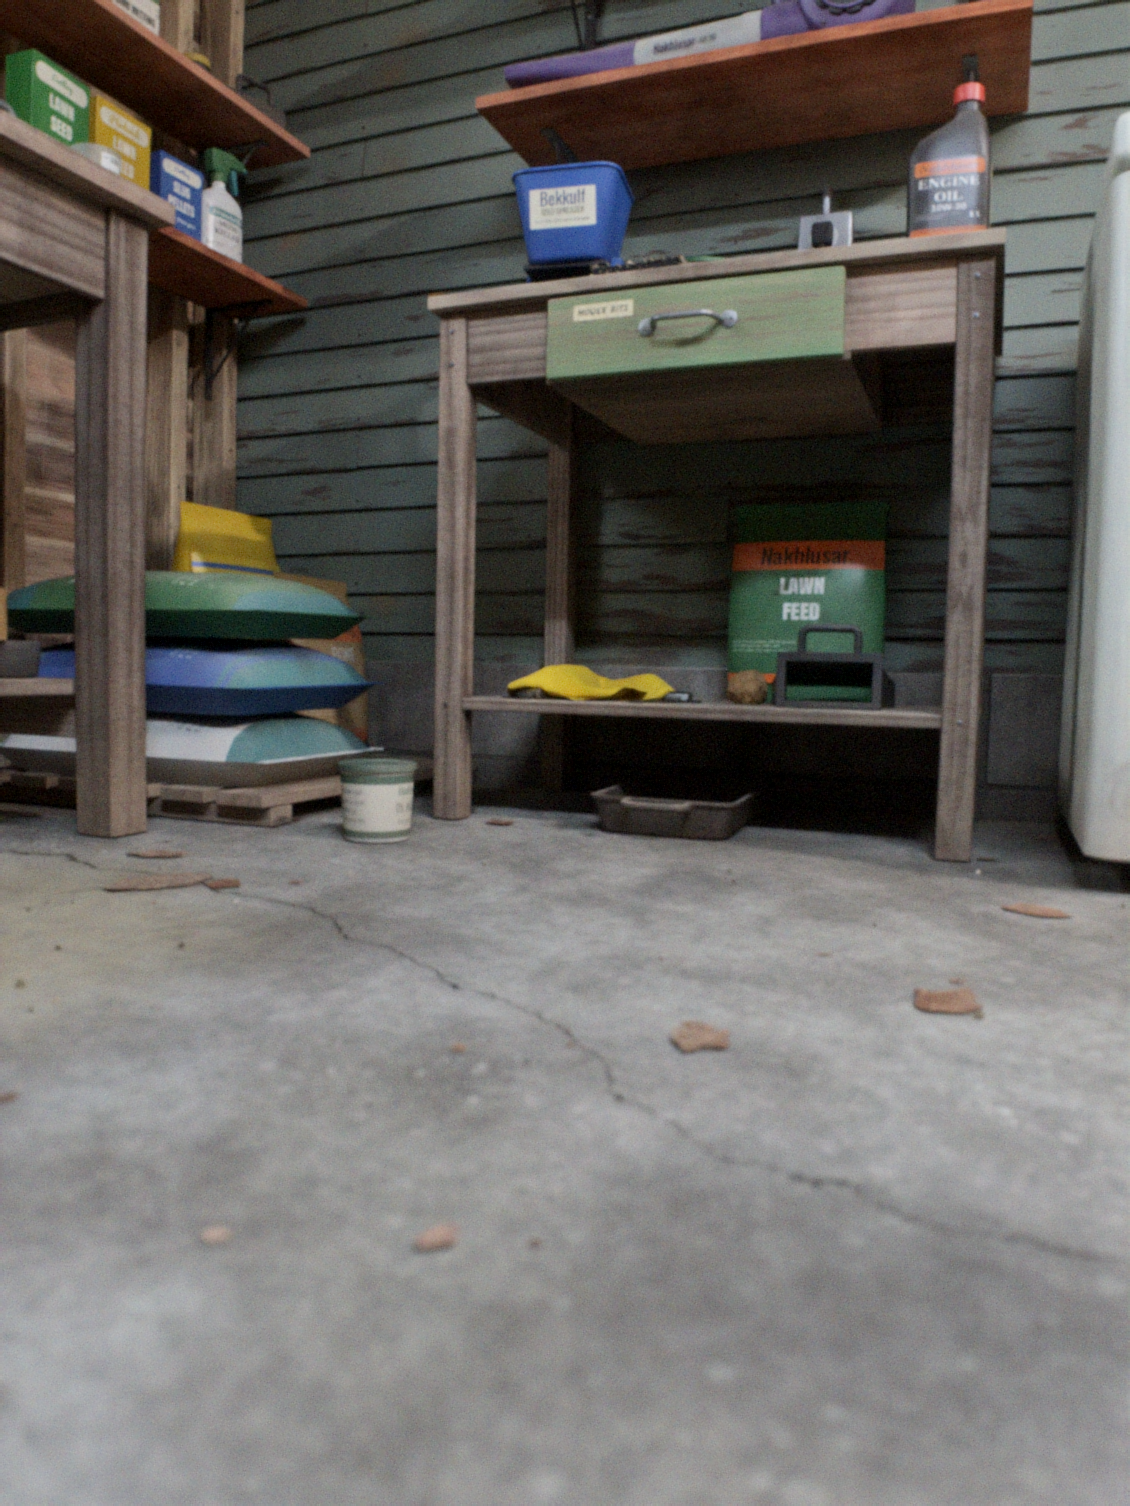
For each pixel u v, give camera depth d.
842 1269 0.415
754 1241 0.435
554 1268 0.412
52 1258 0.406
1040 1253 0.426
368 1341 0.363
